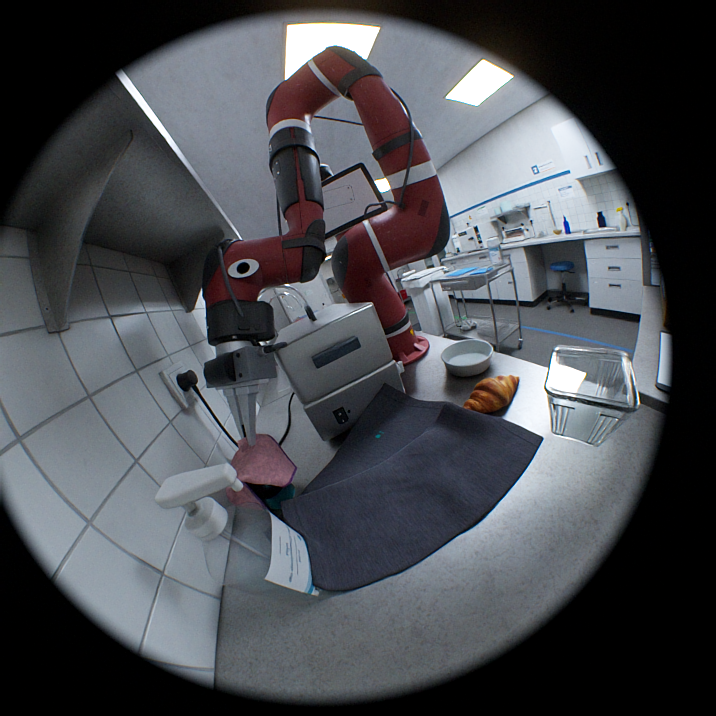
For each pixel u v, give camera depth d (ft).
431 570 0.376
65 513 0.187
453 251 10.164
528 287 5.691
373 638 0.230
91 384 0.488
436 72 1.458
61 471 0.244
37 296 0.281
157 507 0.522
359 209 1.427
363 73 0.418
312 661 0.184
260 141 3.367
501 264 3.882
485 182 5.923
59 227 0.274
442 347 1.649
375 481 0.759
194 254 1.444
